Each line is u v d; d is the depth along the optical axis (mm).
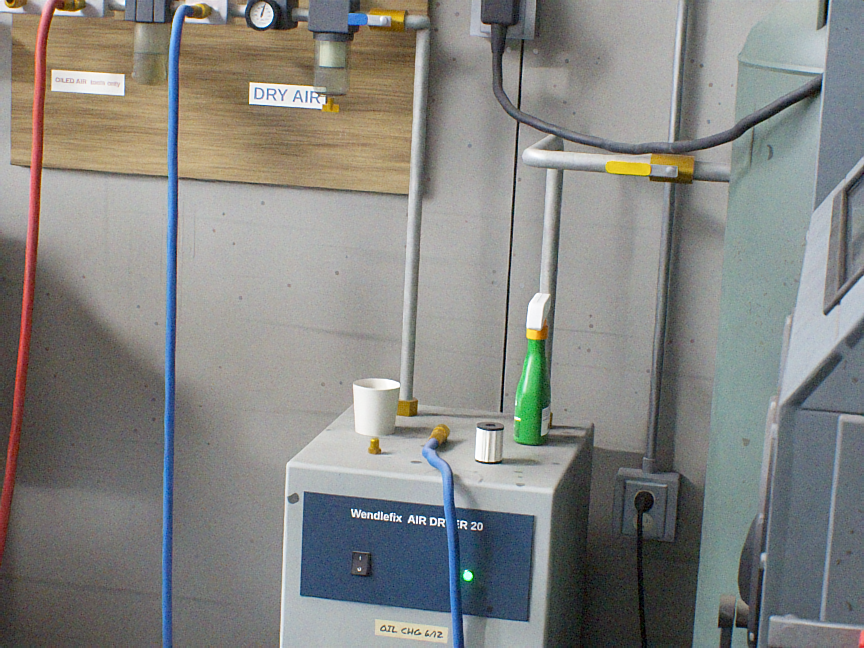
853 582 1169
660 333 3287
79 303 3507
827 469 1174
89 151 3433
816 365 1165
